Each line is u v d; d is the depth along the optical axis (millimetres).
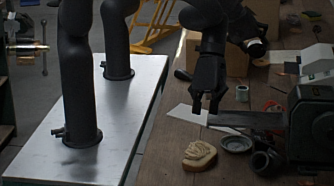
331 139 1368
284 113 1502
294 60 2198
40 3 6554
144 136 3398
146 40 4695
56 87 4165
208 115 1535
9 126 3403
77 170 1432
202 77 1540
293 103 1423
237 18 1708
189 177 1443
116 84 1954
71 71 1459
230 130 1665
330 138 1367
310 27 2595
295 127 1418
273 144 1554
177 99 1898
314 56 1865
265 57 2242
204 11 1460
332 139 1367
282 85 1977
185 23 1546
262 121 1487
